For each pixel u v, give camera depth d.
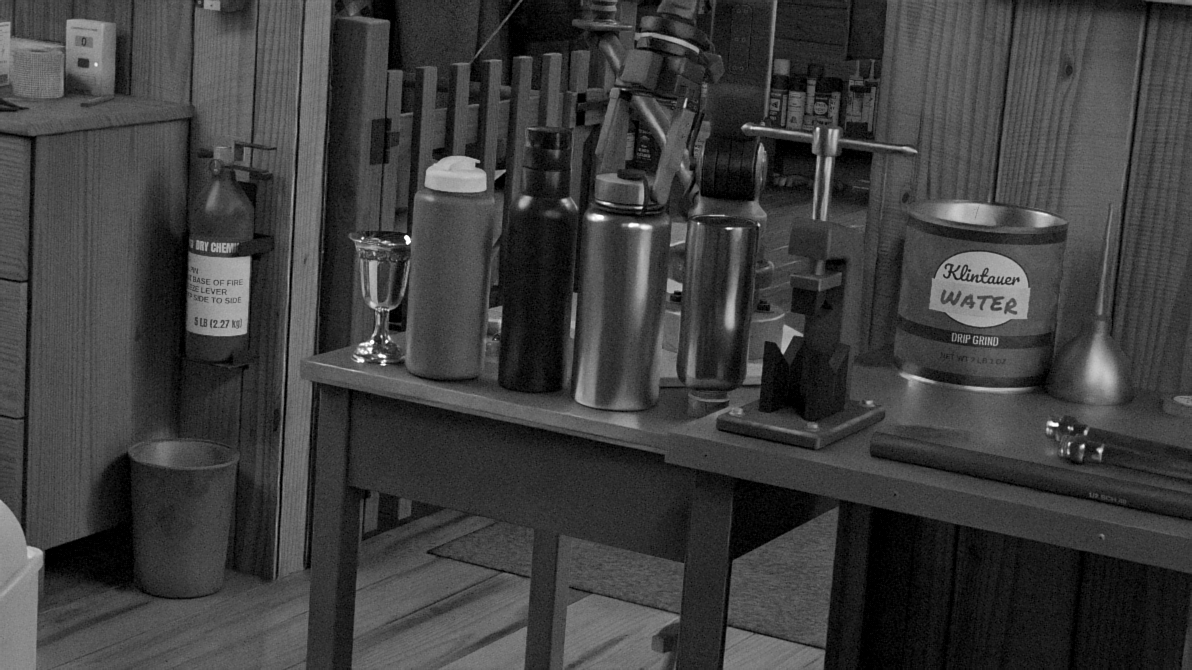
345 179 4.363
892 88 2.569
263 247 4.306
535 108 4.880
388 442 2.685
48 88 4.310
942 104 2.546
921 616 2.642
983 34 2.514
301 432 4.443
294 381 4.398
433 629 4.247
